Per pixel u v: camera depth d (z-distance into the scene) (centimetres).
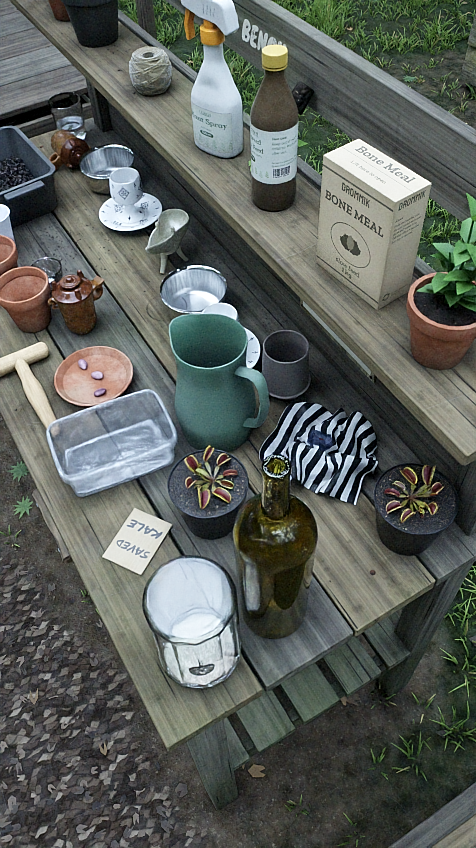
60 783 164.0
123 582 102.8
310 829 156.5
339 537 106.1
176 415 114.2
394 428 116.4
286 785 162.4
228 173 102.8
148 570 103.8
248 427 114.3
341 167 76.1
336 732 169.1
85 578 103.4
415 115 80.2
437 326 71.2
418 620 136.1
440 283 70.1
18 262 148.1
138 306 138.6
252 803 160.3
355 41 387.4
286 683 144.5
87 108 205.1
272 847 154.6
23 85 204.3
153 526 107.8
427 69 368.2
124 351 131.3
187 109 114.6
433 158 80.8
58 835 157.3
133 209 153.1
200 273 137.2
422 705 172.0
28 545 203.2
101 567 104.4
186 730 89.8
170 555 105.2
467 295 71.7
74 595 193.2
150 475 114.1
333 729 169.6
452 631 183.4
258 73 370.8
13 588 195.1
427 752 165.5
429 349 75.3
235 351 110.4
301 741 168.2
